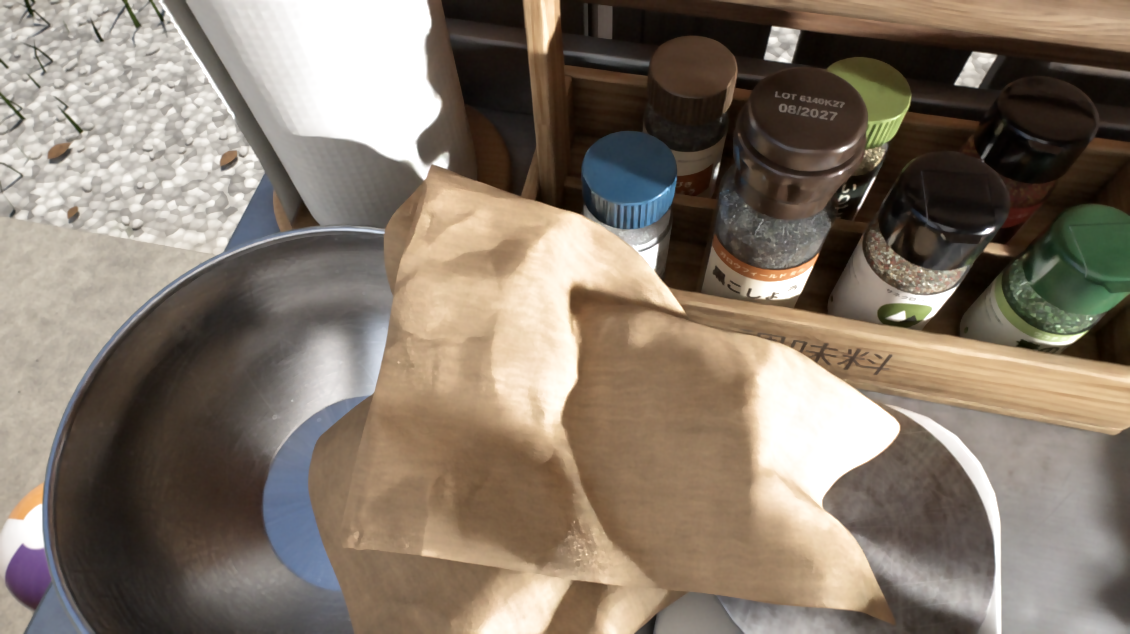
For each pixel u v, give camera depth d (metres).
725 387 0.299
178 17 0.322
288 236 0.357
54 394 1.351
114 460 0.339
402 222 0.355
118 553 0.323
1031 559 0.365
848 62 0.376
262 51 0.312
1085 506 0.376
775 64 0.444
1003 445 0.392
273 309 0.388
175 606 0.327
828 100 0.295
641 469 0.303
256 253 0.360
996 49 0.418
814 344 0.376
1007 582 0.360
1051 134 0.347
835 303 0.400
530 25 0.316
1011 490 0.381
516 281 0.306
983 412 0.401
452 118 0.398
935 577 0.333
